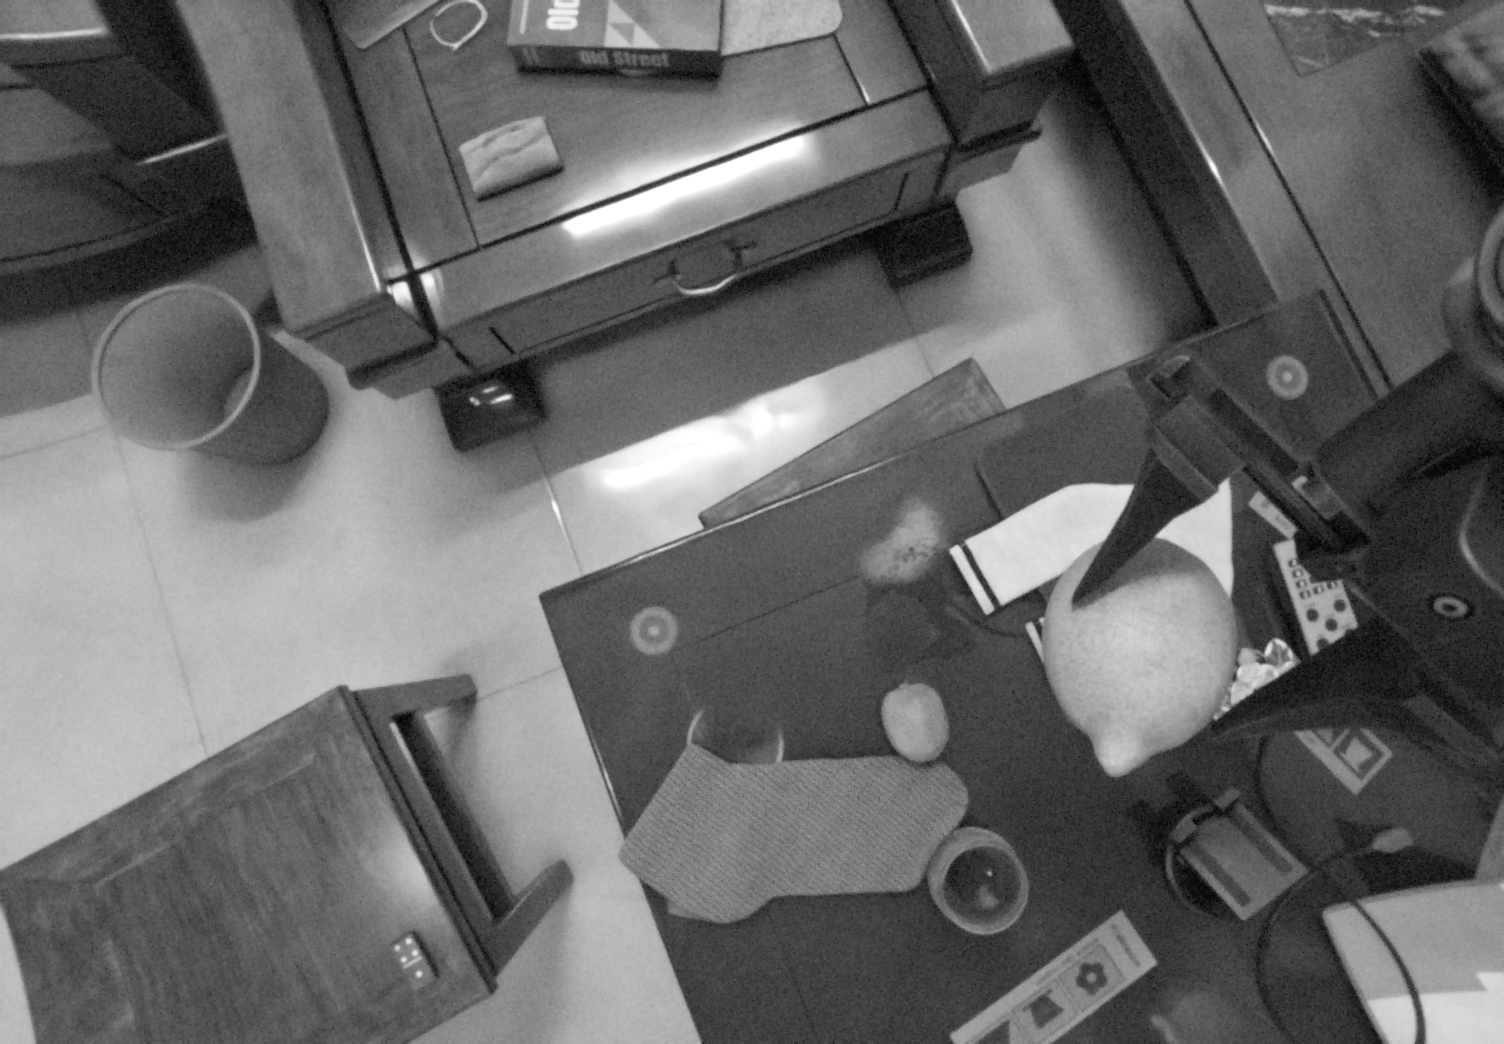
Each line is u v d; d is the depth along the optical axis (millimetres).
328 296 761
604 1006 1143
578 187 907
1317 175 917
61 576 1227
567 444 1262
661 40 887
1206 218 967
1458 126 925
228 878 796
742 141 917
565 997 1145
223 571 1230
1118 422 691
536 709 1203
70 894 795
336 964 785
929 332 1292
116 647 1212
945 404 872
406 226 899
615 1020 1141
